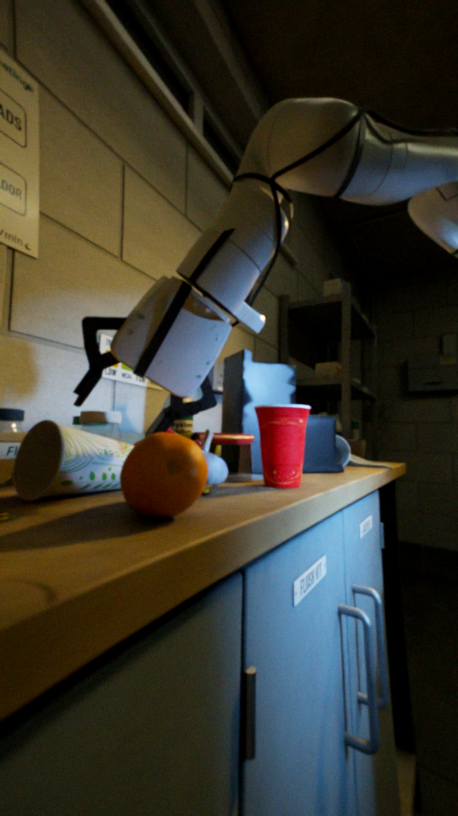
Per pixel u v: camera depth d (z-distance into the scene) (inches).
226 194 51.17
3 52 26.74
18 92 27.28
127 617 7.43
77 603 6.49
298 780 15.09
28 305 26.73
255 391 28.16
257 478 23.43
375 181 16.92
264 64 59.75
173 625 9.07
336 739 19.33
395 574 48.61
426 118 68.97
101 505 14.08
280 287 66.91
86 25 32.81
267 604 13.47
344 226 99.31
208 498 15.94
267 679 13.24
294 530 15.15
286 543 15.39
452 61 60.27
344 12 53.83
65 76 30.67
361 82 62.46
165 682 8.82
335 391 69.08
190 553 9.17
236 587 11.65
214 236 14.78
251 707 11.78
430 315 121.02
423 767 51.41
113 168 34.09
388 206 91.58
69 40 31.29
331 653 19.53
